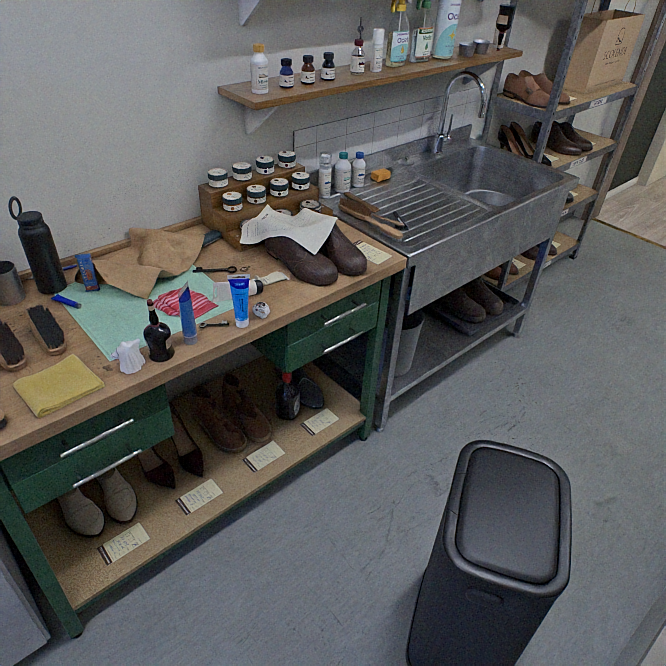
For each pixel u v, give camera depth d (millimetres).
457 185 2633
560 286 3299
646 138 4283
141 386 1273
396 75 1880
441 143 2447
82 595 1587
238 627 1691
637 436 2386
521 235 2249
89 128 1490
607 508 2092
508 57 2250
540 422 2423
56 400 1187
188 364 1339
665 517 2073
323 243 1708
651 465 2265
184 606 1733
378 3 1925
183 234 1800
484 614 1265
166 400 1392
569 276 3393
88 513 1737
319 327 1674
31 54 1317
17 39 1284
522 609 1208
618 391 2603
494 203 2522
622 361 2778
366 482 2131
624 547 1967
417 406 2463
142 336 1385
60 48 1351
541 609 1205
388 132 2276
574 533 2001
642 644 1262
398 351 2206
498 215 2020
